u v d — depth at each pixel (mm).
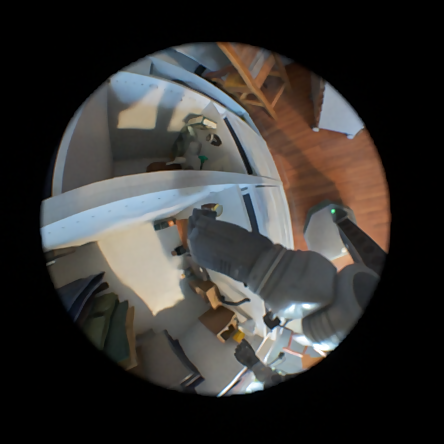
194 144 419
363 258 118
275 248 80
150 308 446
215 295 515
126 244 460
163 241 627
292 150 706
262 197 408
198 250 121
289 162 775
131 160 512
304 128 519
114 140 287
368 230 277
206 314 519
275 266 68
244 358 165
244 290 374
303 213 814
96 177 161
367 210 276
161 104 247
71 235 82
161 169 523
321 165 550
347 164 348
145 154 548
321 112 225
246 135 474
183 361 189
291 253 71
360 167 253
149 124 330
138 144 425
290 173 807
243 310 423
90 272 260
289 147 714
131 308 300
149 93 167
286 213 770
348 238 256
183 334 501
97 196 76
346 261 468
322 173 568
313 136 494
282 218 624
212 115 339
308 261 58
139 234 527
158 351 209
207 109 341
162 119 338
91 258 286
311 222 605
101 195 81
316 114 288
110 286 325
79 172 75
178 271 653
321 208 526
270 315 91
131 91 119
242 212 292
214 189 269
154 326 408
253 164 419
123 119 215
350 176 359
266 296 63
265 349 486
